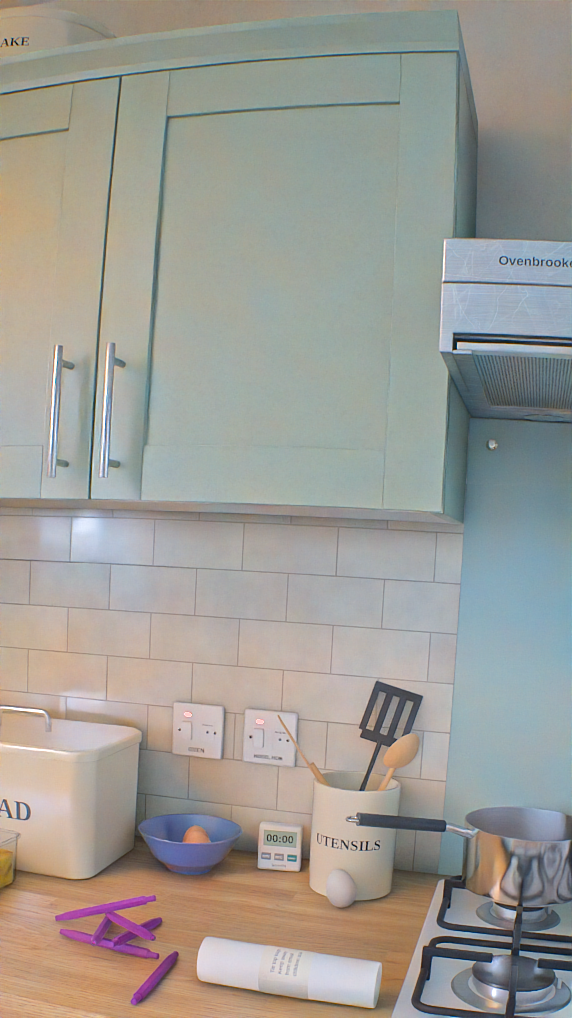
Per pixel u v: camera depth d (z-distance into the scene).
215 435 1.191
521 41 1.331
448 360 1.009
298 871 1.492
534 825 1.386
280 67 1.108
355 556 1.483
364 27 1.060
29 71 1.178
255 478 1.176
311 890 1.412
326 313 1.140
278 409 1.168
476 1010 1.025
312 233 1.133
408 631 1.475
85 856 1.387
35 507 1.609
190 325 1.183
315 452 1.155
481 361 1.018
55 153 1.202
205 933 1.228
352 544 1.482
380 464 1.138
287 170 1.130
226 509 1.381
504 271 0.944
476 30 1.345
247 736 1.547
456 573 1.448
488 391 1.203
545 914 1.326
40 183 1.212
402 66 1.072
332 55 1.093
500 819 1.389
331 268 1.132
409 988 1.078
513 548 1.424
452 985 1.085
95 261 1.196
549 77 1.329
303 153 1.123
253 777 1.562
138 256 1.181
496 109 1.356
